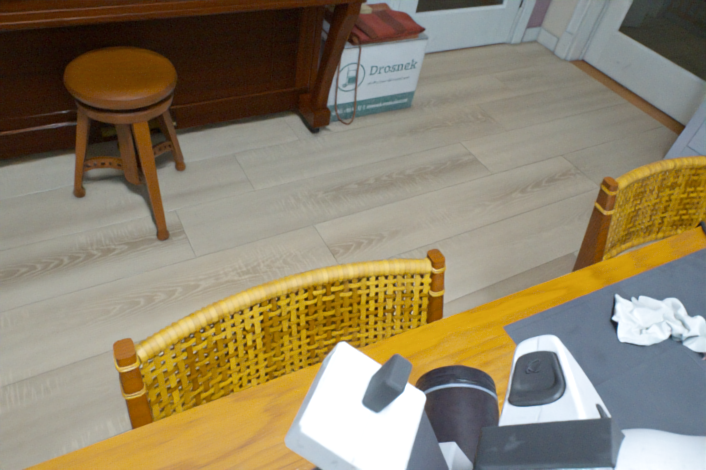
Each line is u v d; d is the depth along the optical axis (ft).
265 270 5.615
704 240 3.021
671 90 9.267
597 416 0.676
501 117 8.587
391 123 8.003
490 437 0.623
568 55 10.495
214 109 6.875
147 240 5.684
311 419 0.521
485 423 1.721
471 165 7.512
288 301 2.274
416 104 8.506
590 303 2.542
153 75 4.965
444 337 2.286
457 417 1.722
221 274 5.495
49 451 4.045
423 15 9.221
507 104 8.923
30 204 5.818
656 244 2.936
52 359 4.576
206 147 6.965
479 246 6.340
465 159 7.597
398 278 2.430
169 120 5.889
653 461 0.508
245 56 6.604
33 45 5.354
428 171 7.268
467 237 6.424
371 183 6.909
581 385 0.699
